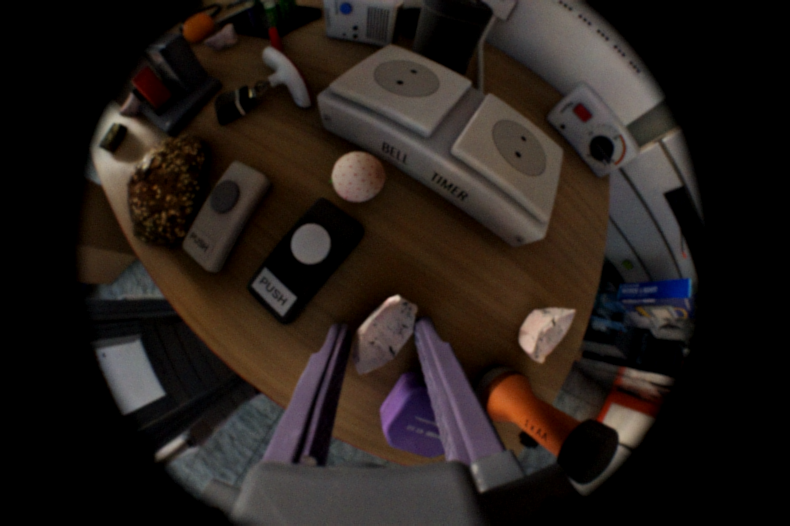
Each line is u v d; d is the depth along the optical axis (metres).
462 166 0.127
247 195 0.131
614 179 0.272
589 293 0.168
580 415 1.000
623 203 0.289
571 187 0.189
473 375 0.143
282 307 0.121
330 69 0.182
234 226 0.129
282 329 0.135
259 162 0.154
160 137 0.147
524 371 0.147
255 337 0.131
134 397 0.272
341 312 0.142
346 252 0.135
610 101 0.179
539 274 0.164
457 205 0.161
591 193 0.194
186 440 0.269
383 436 0.127
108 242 0.629
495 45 0.230
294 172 0.156
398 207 0.159
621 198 0.286
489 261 0.160
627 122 0.180
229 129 0.157
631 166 0.223
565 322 0.126
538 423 0.076
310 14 0.189
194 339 0.538
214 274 0.135
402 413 0.105
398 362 0.140
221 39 0.160
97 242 0.542
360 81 0.122
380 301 0.146
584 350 0.723
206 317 0.128
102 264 0.627
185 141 0.122
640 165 0.207
